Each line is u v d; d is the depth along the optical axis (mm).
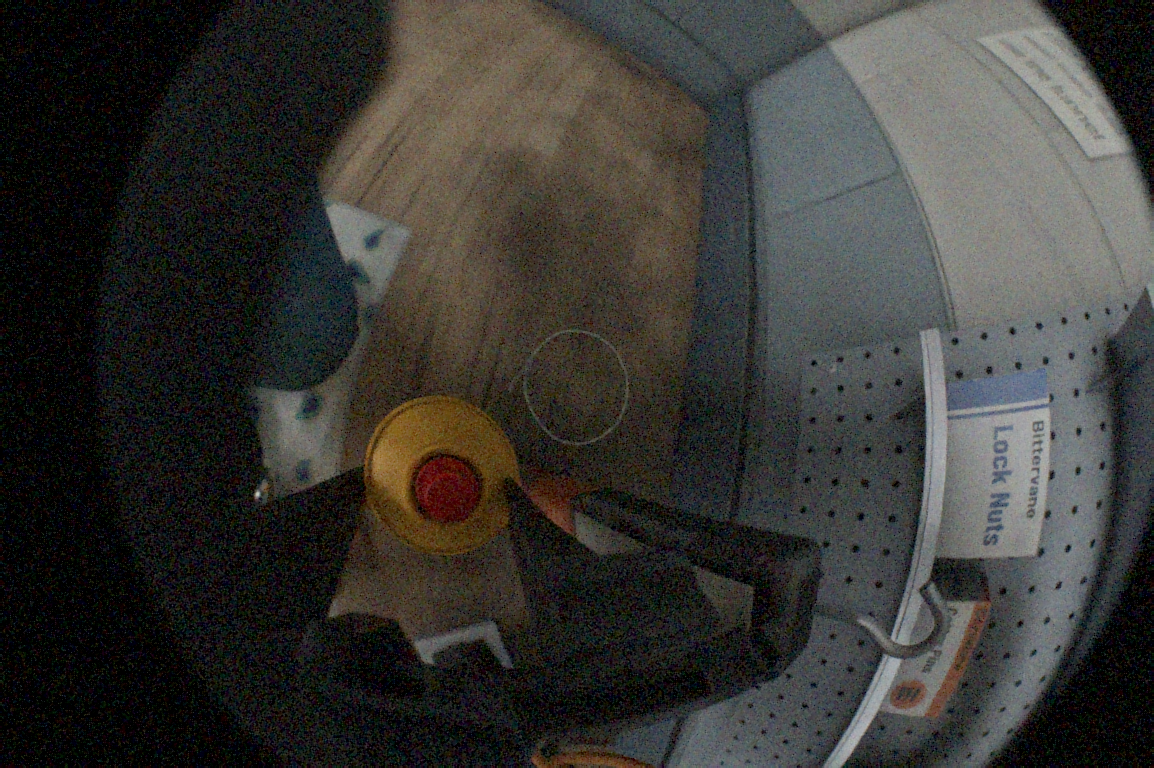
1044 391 68
